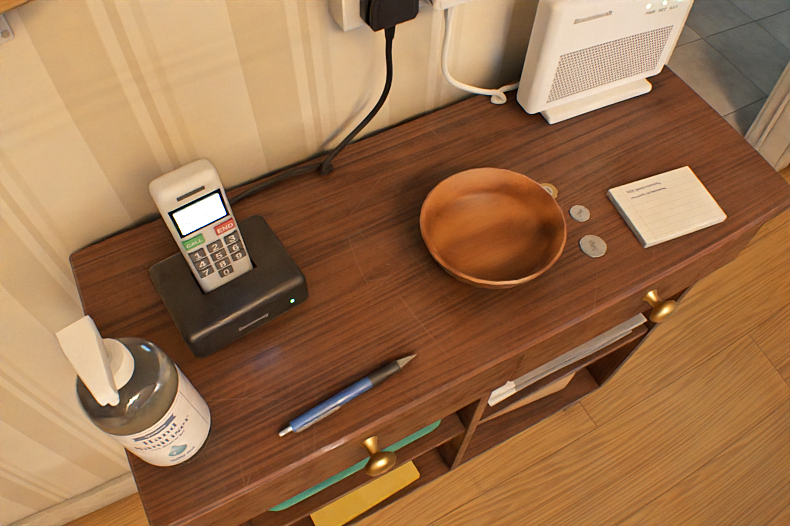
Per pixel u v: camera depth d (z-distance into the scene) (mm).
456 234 604
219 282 528
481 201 612
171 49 507
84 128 525
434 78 696
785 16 2125
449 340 548
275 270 537
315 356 541
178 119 569
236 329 530
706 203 617
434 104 732
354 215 625
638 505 1212
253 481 484
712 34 2036
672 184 631
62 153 534
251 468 489
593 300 568
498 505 1221
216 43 524
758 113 1822
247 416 512
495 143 676
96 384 324
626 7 592
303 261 595
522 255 586
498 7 653
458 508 1219
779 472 1230
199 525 539
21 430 862
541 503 1221
